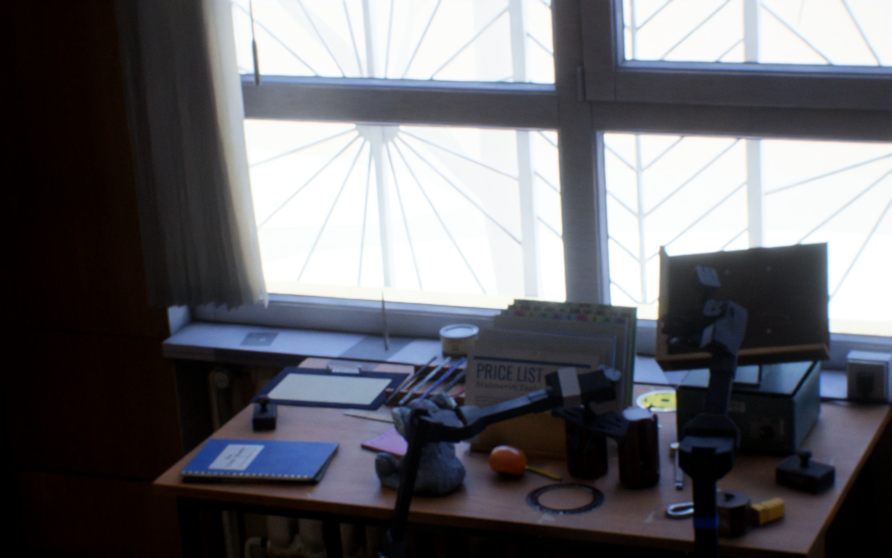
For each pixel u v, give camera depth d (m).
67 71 5.663
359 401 5.269
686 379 4.885
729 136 5.198
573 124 5.326
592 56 5.233
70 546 6.141
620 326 4.993
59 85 5.685
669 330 4.333
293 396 5.327
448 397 4.762
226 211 5.500
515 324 5.082
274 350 5.646
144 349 5.845
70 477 6.067
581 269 5.439
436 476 4.712
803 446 4.860
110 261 5.797
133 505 6.018
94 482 6.042
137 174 5.515
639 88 5.215
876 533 5.413
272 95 5.604
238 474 4.869
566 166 5.367
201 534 6.021
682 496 4.655
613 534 4.516
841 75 5.032
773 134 5.151
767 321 4.839
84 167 5.735
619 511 4.605
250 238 5.576
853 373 5.062
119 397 5.923
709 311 4.308
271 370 5.772
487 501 4.694
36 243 5.865
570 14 5.242
